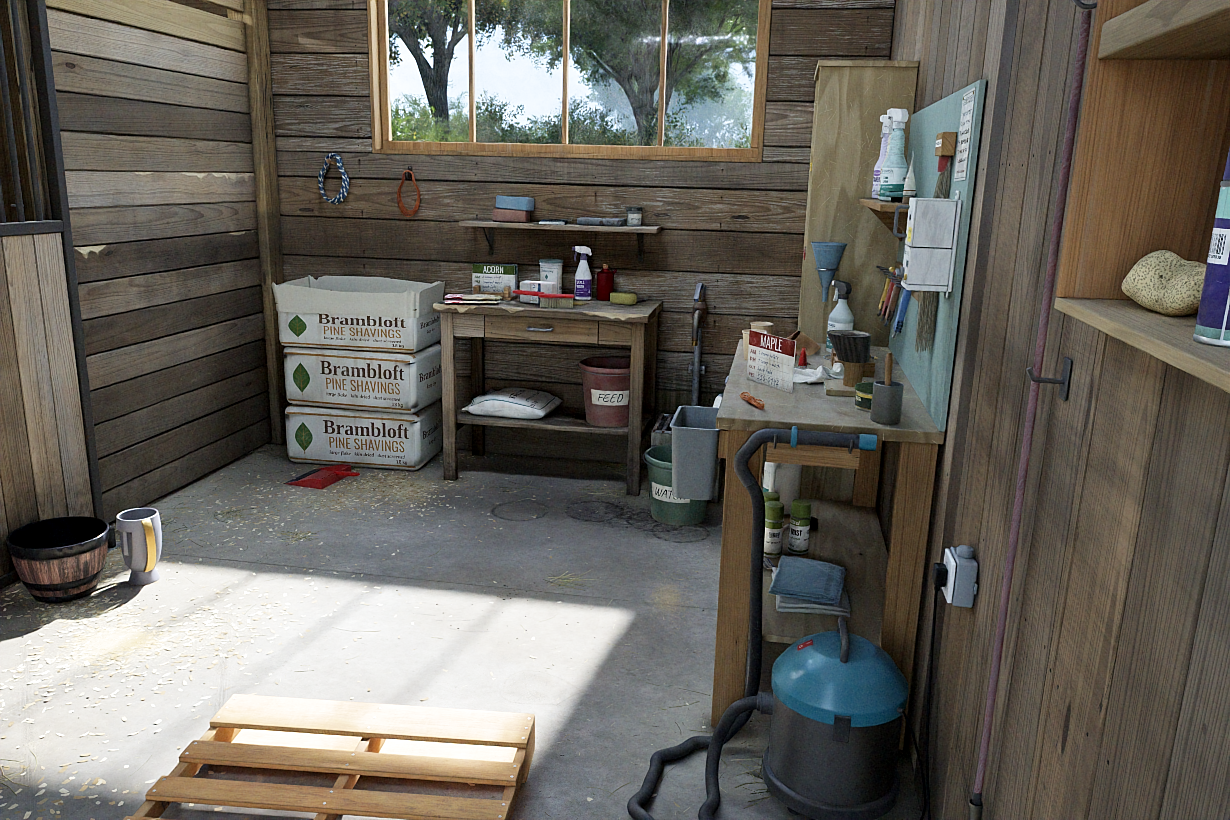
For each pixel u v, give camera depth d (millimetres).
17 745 2424
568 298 4333
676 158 4497
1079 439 1289
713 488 2509
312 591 3346
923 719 2298
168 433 4203
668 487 4011
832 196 3379
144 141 3912
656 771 2339
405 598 3311
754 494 2311
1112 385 1176
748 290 4588
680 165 4504
